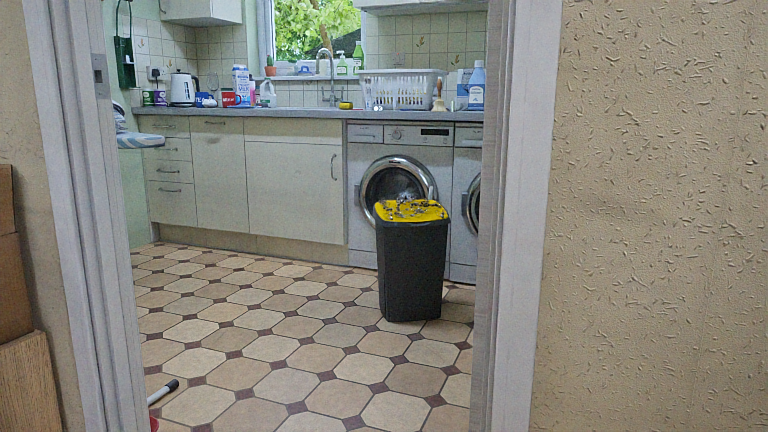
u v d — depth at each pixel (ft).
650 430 2.234
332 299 7.927
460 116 7.755
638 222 2.075
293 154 9.152
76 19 3.127
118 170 3.595
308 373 5.782
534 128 2.103
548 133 2.087
